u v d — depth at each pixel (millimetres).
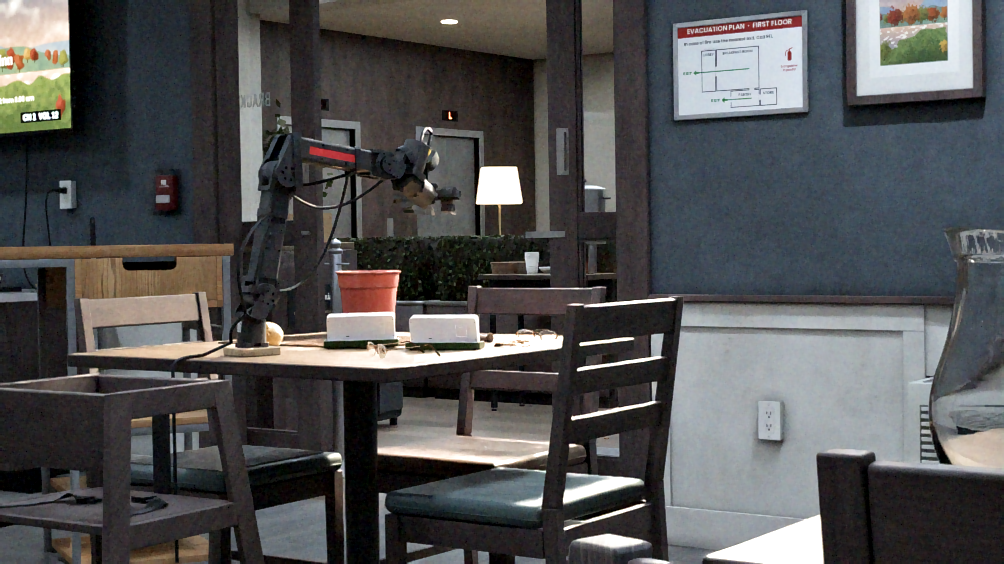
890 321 4591
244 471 3005
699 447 4978
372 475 3536
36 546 5198
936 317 4520
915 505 888
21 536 5381
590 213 5376
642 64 5033
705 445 4966
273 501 3688
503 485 3308
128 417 2775
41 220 6800
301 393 6167
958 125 4469
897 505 894
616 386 3143
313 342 3643
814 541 1214
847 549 913
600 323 3051
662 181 5028
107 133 6537
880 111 4601
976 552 872
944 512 879
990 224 4426
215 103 6167
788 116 4769
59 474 6416
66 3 6461
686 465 5007
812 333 4743
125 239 6495
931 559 888
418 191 3539
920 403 4353
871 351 4637
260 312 3287
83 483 4858
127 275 4575
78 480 4528
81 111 6626
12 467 6231
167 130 6330
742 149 4862
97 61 6558
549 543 3018
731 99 4871
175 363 3224
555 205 5452
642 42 5030
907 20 4519
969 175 4455
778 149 4792
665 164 5020
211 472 3568
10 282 6935
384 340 3458
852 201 4660
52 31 6517
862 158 4638
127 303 3901
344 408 3543
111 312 3855
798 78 4739
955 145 4476
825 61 4694
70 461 2804
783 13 4756
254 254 3325
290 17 6135
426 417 8779
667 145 5013
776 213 4803
